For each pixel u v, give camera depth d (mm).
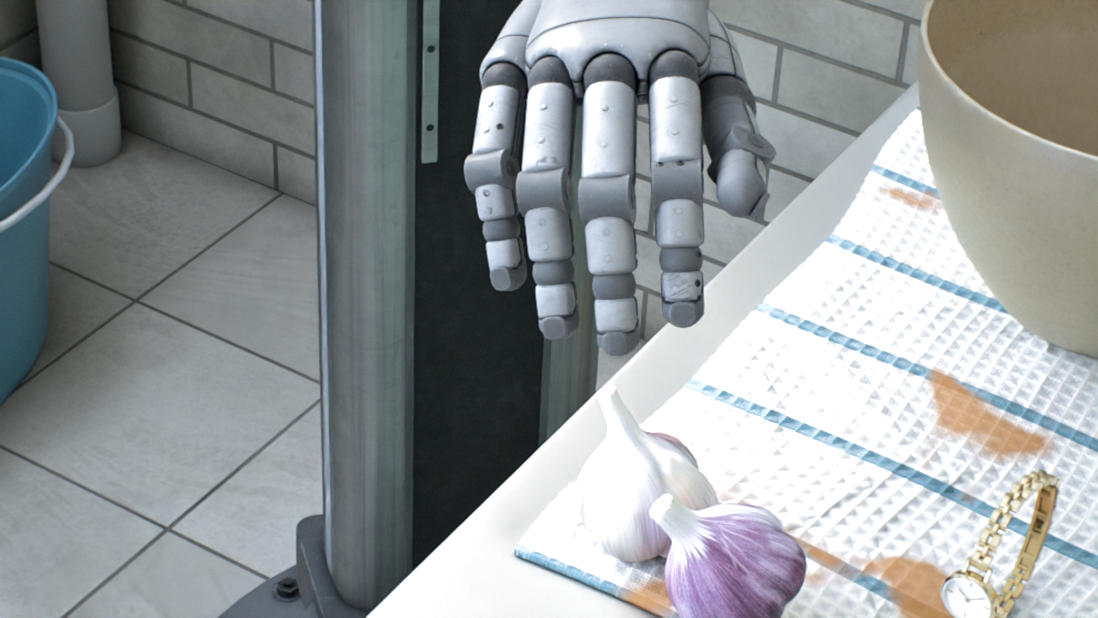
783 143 2143
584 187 743
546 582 818
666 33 770
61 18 2470
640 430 814
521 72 787
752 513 786
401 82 1530
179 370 2294
